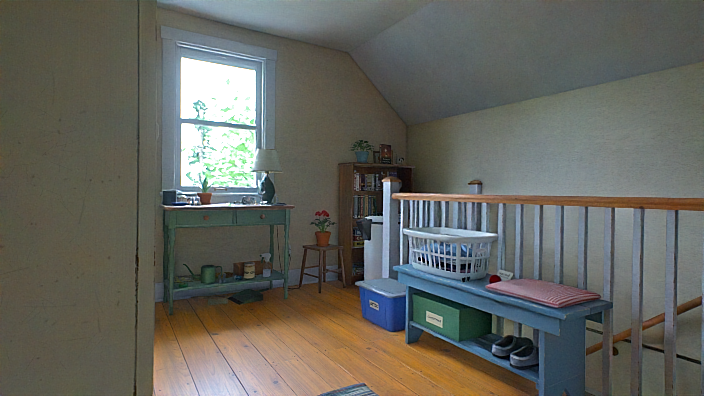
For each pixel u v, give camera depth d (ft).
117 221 1.523
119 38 1.517
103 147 1.495
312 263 12.921
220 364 6.781
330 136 13.189
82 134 1.461
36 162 1.394
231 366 6.709
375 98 14.121
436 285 7.040
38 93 1.394
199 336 8.059
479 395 5.871
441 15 10.036
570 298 5.336
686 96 7.664
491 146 11.546
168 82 10.535
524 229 10.602
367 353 7.317
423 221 9.160
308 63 12.722
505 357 6.092
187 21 10.812
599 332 8.975
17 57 1.364
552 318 5.182
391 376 6.434
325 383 6.152
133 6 1.540
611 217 5.679
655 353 8.069
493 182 11.475
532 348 6.134
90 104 1.472
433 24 10.407
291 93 12.432
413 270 7.612
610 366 5.718
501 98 11.049
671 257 5.077
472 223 7.897
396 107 14.349
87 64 1.466
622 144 8.593
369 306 9.055
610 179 8.791
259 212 10.444
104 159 1.497
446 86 11.957
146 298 1.579
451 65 11.170
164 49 10.474
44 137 1.404
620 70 8.484
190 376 6.341
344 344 7.748
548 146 10.036
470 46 10.266
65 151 1.436
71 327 1.455
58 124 1.424
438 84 12.094
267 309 9.934
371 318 9.025
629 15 7.559
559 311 5.103
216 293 11.248
